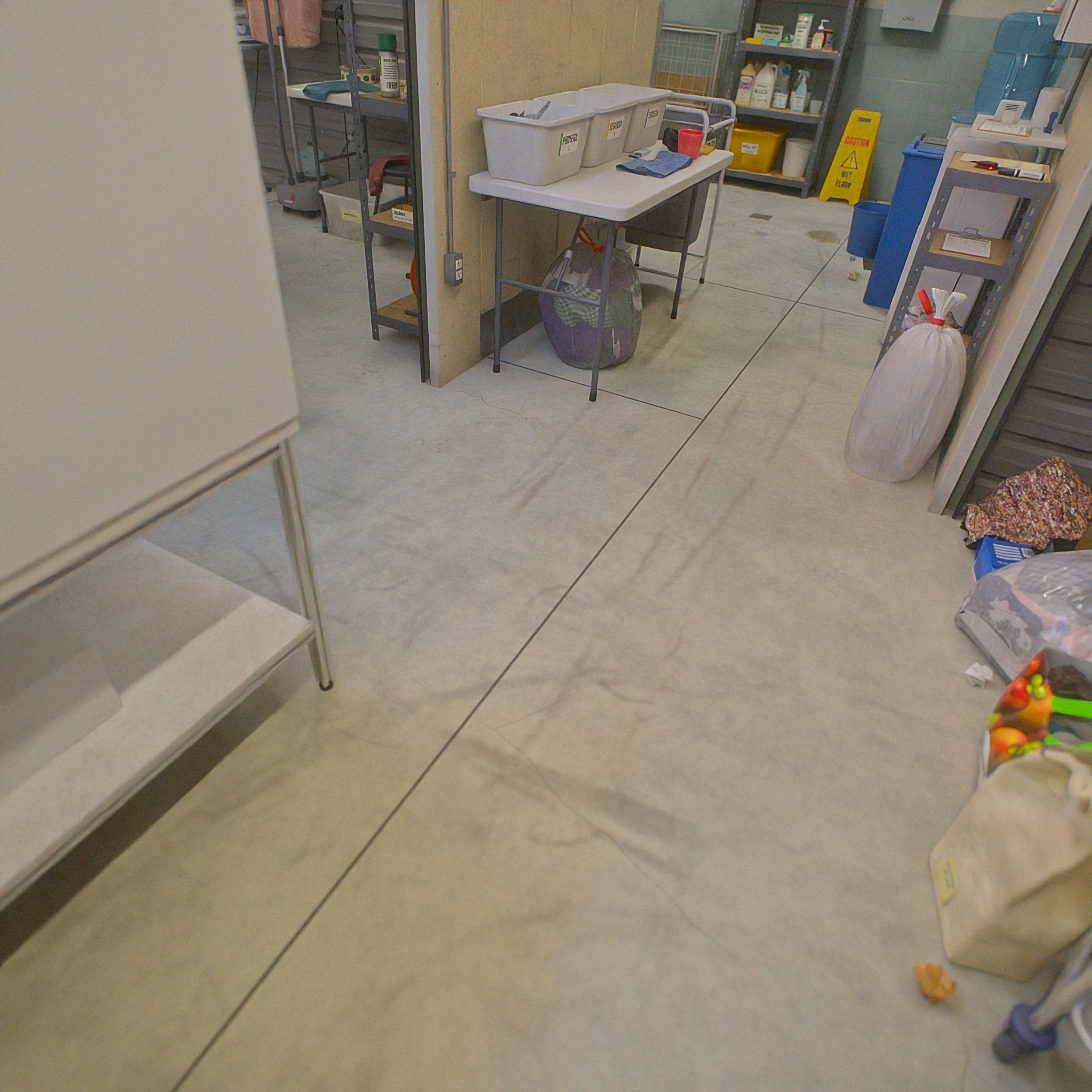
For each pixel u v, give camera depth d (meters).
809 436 2.769
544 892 1.351
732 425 2.800
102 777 1.227
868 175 5.796
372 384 2.887
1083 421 2.178
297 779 1.503
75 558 0.993
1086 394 2.138
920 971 1.244
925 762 1.629
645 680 1.769
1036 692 1.524
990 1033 1.211
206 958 1.229
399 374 2.970
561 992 1.221
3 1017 1.146
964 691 1.803
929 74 5.359
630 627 1.908
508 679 1.745
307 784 1.495
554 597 1.981
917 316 2.615
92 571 1.619
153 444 1.033
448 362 2.889
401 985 1.215
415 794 1.492
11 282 0.805
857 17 5.363
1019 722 1.480
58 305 0.856
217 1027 1.152
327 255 4.059
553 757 1.581
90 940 1.240
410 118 2.348
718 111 6.123
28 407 0.866
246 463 1.231
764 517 2.334
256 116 4.838
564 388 2.960
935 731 1.700
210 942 1.249
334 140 4.647
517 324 3.289
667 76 6.086
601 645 1.851
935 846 1.471
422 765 1.546
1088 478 2.251
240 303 1.082
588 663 1.801
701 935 1.307
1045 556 1.821
